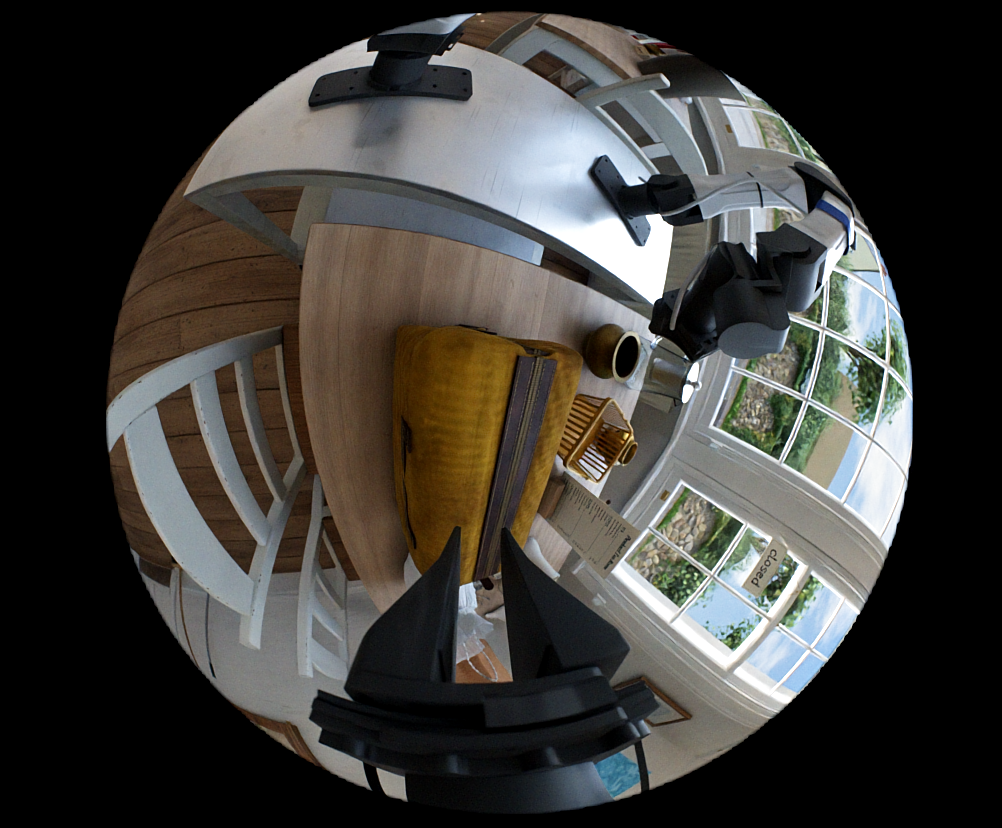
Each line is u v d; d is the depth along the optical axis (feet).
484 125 0.511
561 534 1.622
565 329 1.175
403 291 0.715
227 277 1.228
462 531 0.618
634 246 1.208
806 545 1.149
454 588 0.234
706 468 2.604
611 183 0.881
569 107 0.560
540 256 2.747
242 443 2.014
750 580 1.506
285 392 1.301
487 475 0.577
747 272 0.402
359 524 0.966
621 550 1.202
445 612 0.170
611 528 1.280
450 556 0.263
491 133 0.544
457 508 0.575
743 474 2.168
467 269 0.798
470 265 0.797
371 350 0.739
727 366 2.446
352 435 0.812
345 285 0.598
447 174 0.580
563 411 0.637
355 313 0.656
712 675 1.046
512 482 0.632
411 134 0.427
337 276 0.569
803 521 1.308
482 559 0.732
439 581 0.212
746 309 0.394
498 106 0.469
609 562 1.259
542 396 0.563
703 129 1.068
